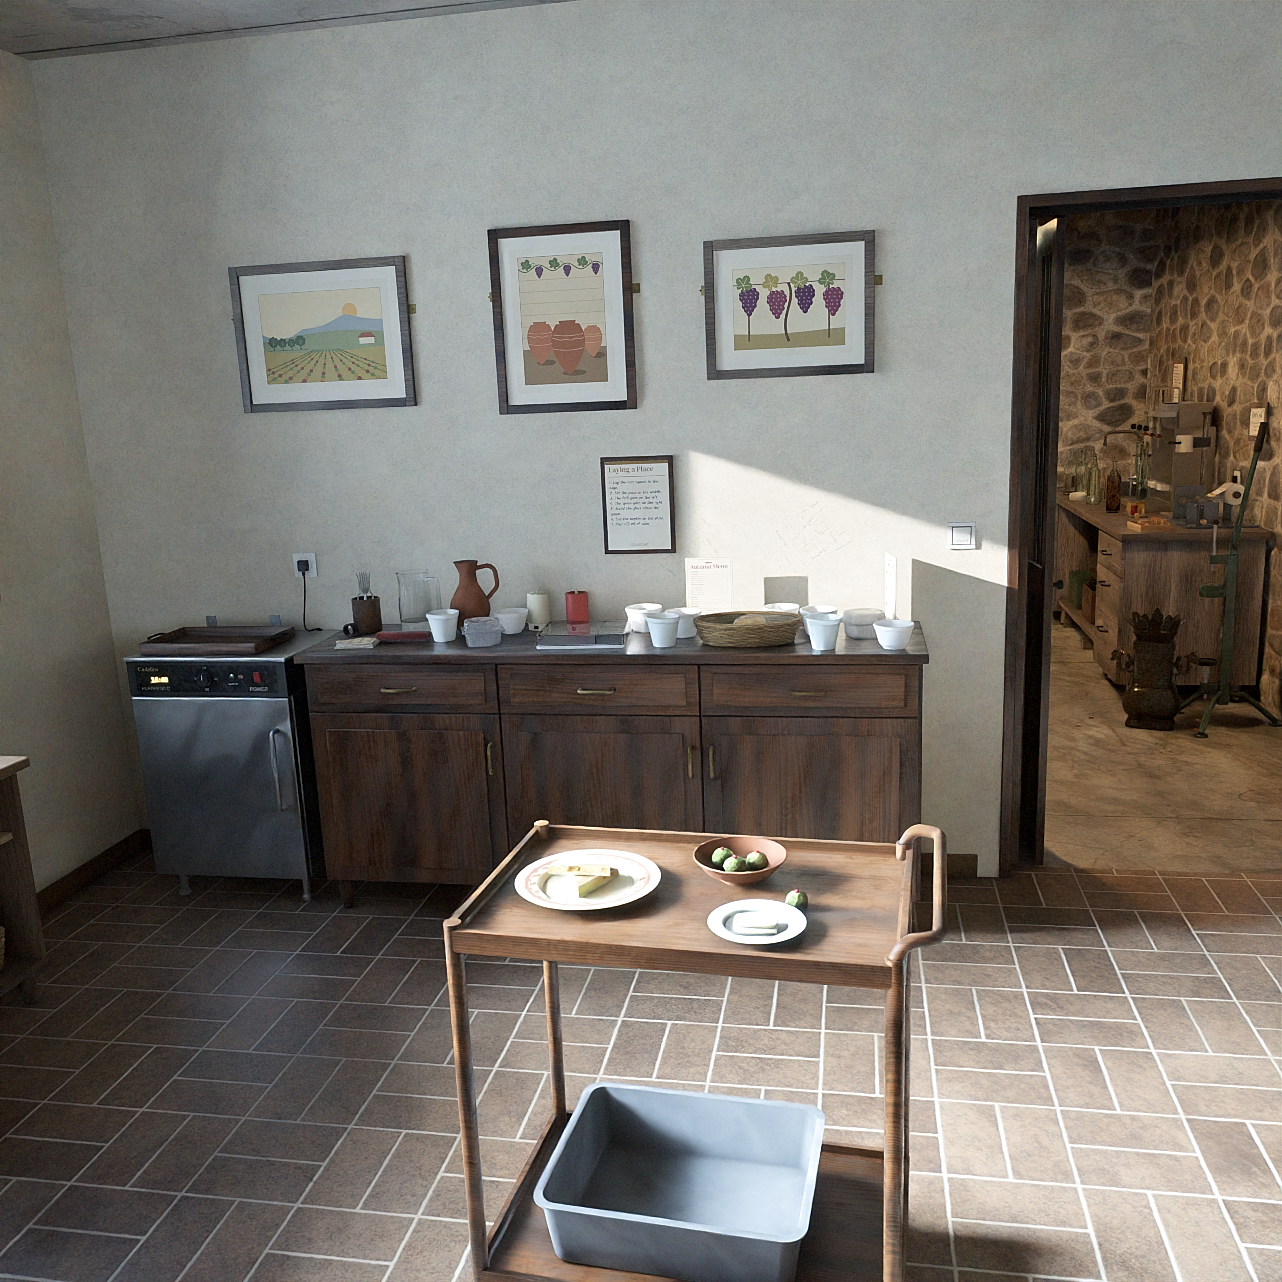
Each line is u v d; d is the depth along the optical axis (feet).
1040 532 12.546
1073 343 25.920
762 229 11.664
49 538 12.956
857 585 12.270
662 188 11.754
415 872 12.197
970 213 11.280
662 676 11.213
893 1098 5.739
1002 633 12.103
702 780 11.465
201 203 12.669
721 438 12.194
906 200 11.360
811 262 11.617
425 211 12.242
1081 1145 8.223
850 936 6.068
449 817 11.964
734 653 11.037
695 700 11.219
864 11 11.064
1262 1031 9.530
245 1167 8.382
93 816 13.695
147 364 13.197
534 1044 9.809
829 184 11.457
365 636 12.614
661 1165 7.553
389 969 11.218
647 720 11.354
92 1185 8.260
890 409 11.818
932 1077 9.100
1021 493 12.018
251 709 12.242
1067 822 14.144
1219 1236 7.305
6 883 10.757
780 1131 7.458
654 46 11.474
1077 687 20.191
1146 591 18.622
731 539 12.409
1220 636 17.502
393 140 12.141
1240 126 10.701
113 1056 9.909
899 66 11.112
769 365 11.912
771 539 12.330
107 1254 7.574
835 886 6.679
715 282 11.831
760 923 6.092
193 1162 8.464
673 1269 6.569
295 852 12.525
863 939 6.029
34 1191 8.223
